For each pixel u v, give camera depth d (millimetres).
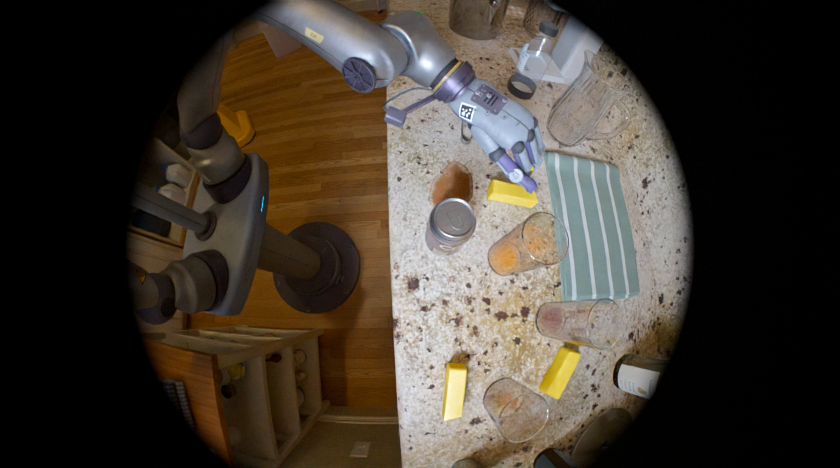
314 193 1443
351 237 1376
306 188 1452
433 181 447
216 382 419
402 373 371
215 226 540
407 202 437
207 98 322
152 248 944
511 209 434
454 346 380
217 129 439
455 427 347
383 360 1222
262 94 1680
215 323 1253
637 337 371
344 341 1245
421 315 392
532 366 369
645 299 389
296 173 1479
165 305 327
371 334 1254
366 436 871
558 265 409
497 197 418
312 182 1461
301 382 999
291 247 883
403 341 383
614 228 420
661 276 376
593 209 429
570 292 390
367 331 1258
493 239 421
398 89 504
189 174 1384
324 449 742
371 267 1337
